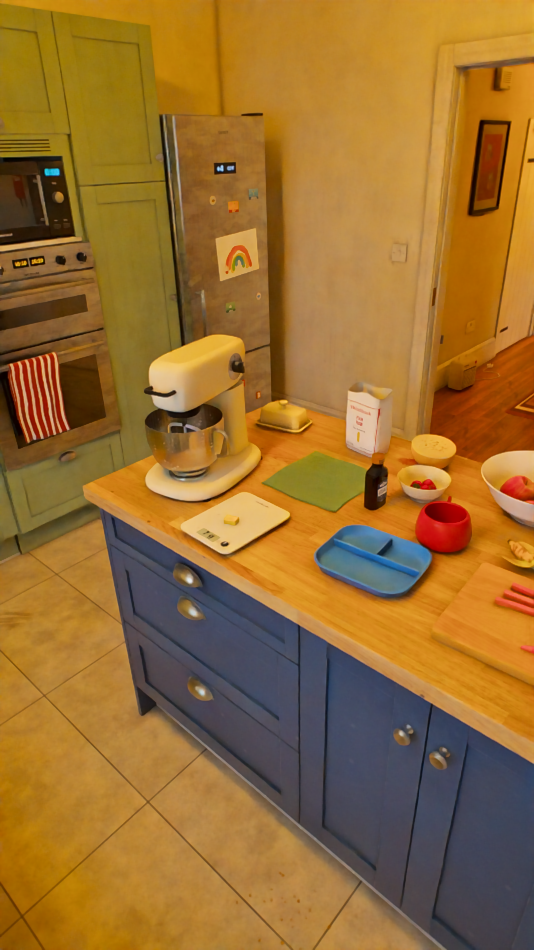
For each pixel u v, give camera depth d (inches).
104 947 56.67
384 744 46.35
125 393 116.21
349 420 67.32
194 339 120.86
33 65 86.52
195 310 118.68
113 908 59.58
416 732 42.72
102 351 108.41
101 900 60.25
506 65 100.05
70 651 90.71
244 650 55.49
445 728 40.51
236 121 112.04
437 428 159.01
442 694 38.07
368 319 135.16
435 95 106.99
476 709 36.73
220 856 63.72
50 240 96.73
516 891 42.34
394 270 126.24
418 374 131.01
